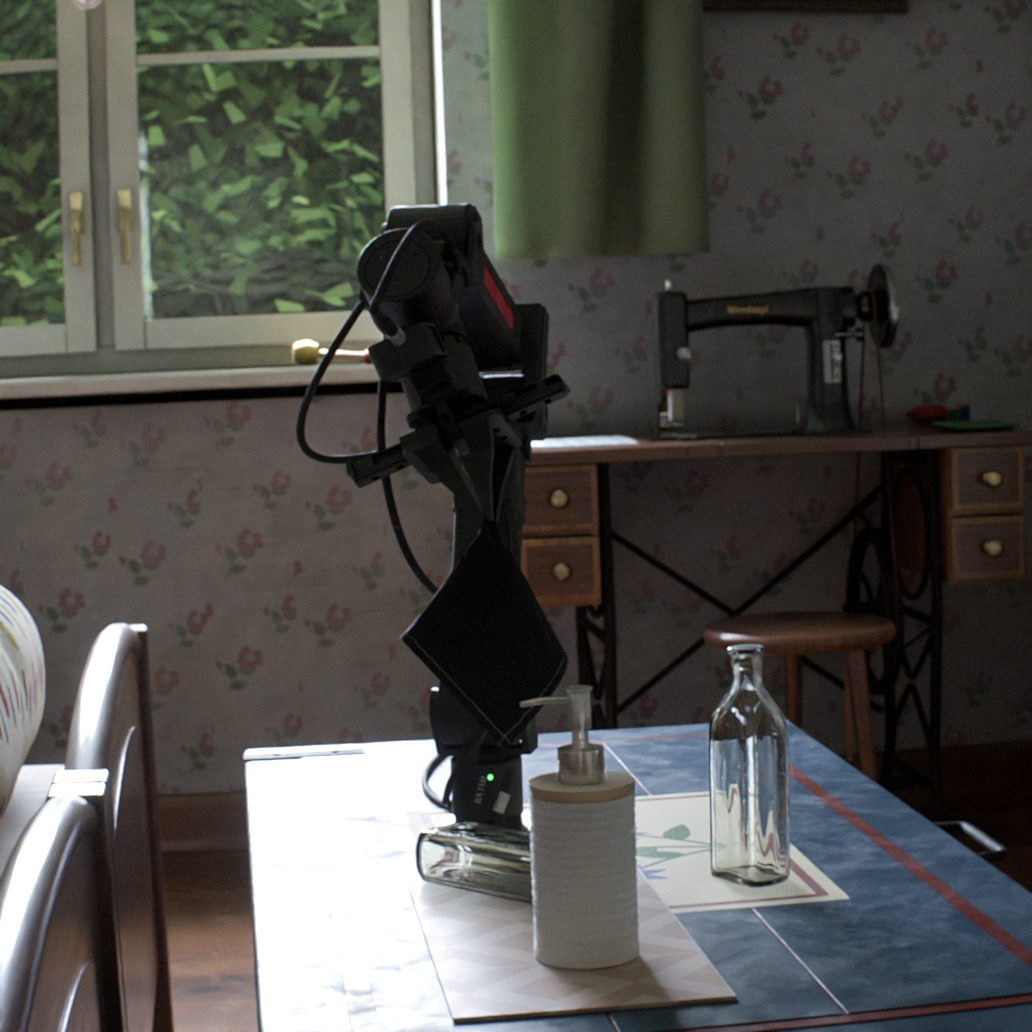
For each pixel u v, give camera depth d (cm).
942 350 429.4
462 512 188.4
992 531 387.8
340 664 419.9
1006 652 436.1
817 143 423.0
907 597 407.0
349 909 166.8
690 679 428.5
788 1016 136.5
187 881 395.0
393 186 428.1
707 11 418.3
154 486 412.8
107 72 419.5
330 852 185.2
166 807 416.5
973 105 426.2
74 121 419.5
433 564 420.5
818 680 431.7
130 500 412.5
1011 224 429.1
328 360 172.0
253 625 417.2
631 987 143.2
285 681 418.8
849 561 422.0
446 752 186.6
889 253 426.5
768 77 420.8
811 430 397.0
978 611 434.7
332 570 418.2
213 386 404.5
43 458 409.8
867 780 205.5
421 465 163.6
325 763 222.4
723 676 429.2
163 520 413.5
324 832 192.6
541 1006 139.9
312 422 415.5
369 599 419.5
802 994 140.9
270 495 415.6
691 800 199.5
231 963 342.4
